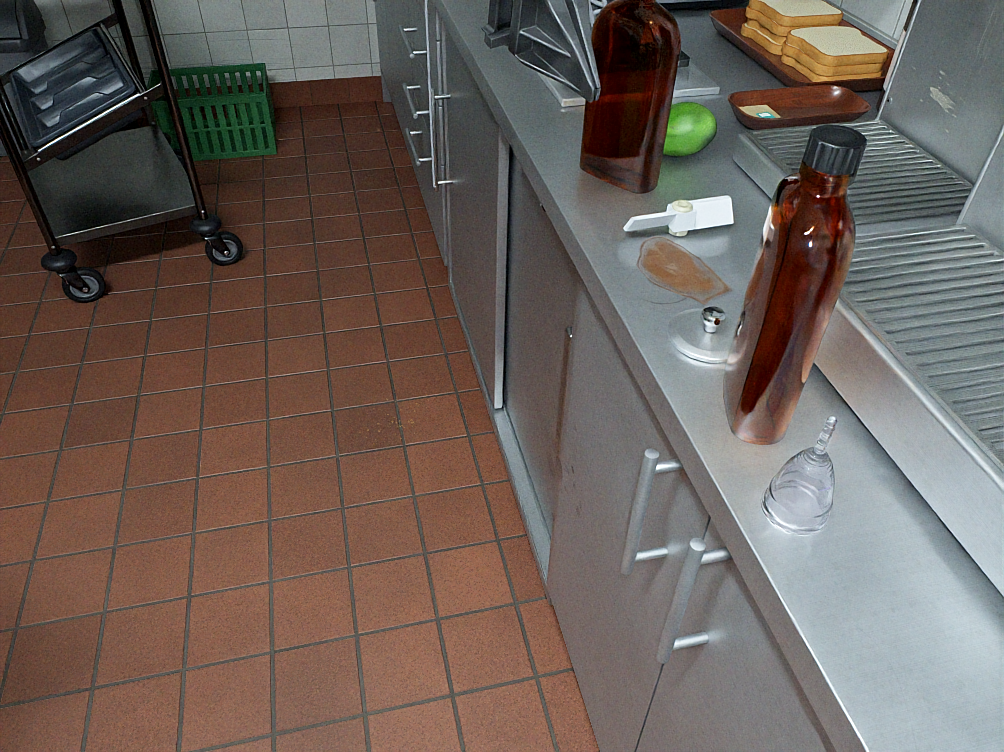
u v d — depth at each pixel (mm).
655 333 649
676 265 725
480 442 1784
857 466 543
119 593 1472
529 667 1381
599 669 1061
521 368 1478
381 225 2475
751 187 841
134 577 1499
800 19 1100
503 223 1377
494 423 1662
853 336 552
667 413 593
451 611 1460
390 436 1791
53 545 1549
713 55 1136
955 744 401
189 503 1634
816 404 589
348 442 1774
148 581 1493
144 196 2179
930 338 539
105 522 1593
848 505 517
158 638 1406
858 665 432
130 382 1906
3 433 1770
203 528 1588
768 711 587
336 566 1527
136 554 1537
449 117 1711
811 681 441
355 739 1281
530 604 1475
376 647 1402
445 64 1663
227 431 1791
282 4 2881
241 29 2904
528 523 1460
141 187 2216
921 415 496
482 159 1419
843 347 565
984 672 431
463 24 1212
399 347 2028
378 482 1689
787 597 464
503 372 1663
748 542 493
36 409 1832
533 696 1342
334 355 1999
